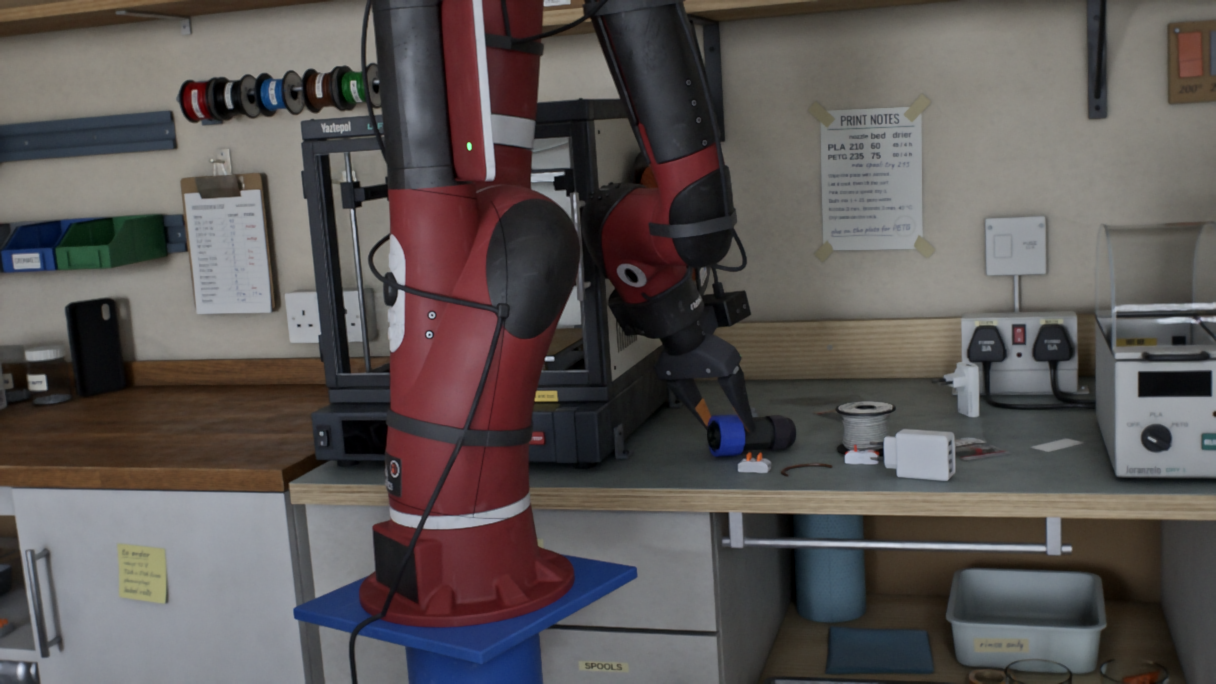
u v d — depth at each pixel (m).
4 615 2.074
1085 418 1.669
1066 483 1.397
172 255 2.333
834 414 1.788
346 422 1.654
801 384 1.998
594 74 2.061
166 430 1.984
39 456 1.867
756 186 2.021
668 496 1.488
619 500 1.506
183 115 2.278
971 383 1.711
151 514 1.775
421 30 1.167
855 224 1.987
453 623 1.188
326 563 1.656
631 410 1.706
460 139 1.159
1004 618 1.906
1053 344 1.771
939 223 1.954
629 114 1.323
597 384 1.597
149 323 2.372
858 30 1.938
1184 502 1.333
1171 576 1.804
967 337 1.825
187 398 2.231
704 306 1.586
